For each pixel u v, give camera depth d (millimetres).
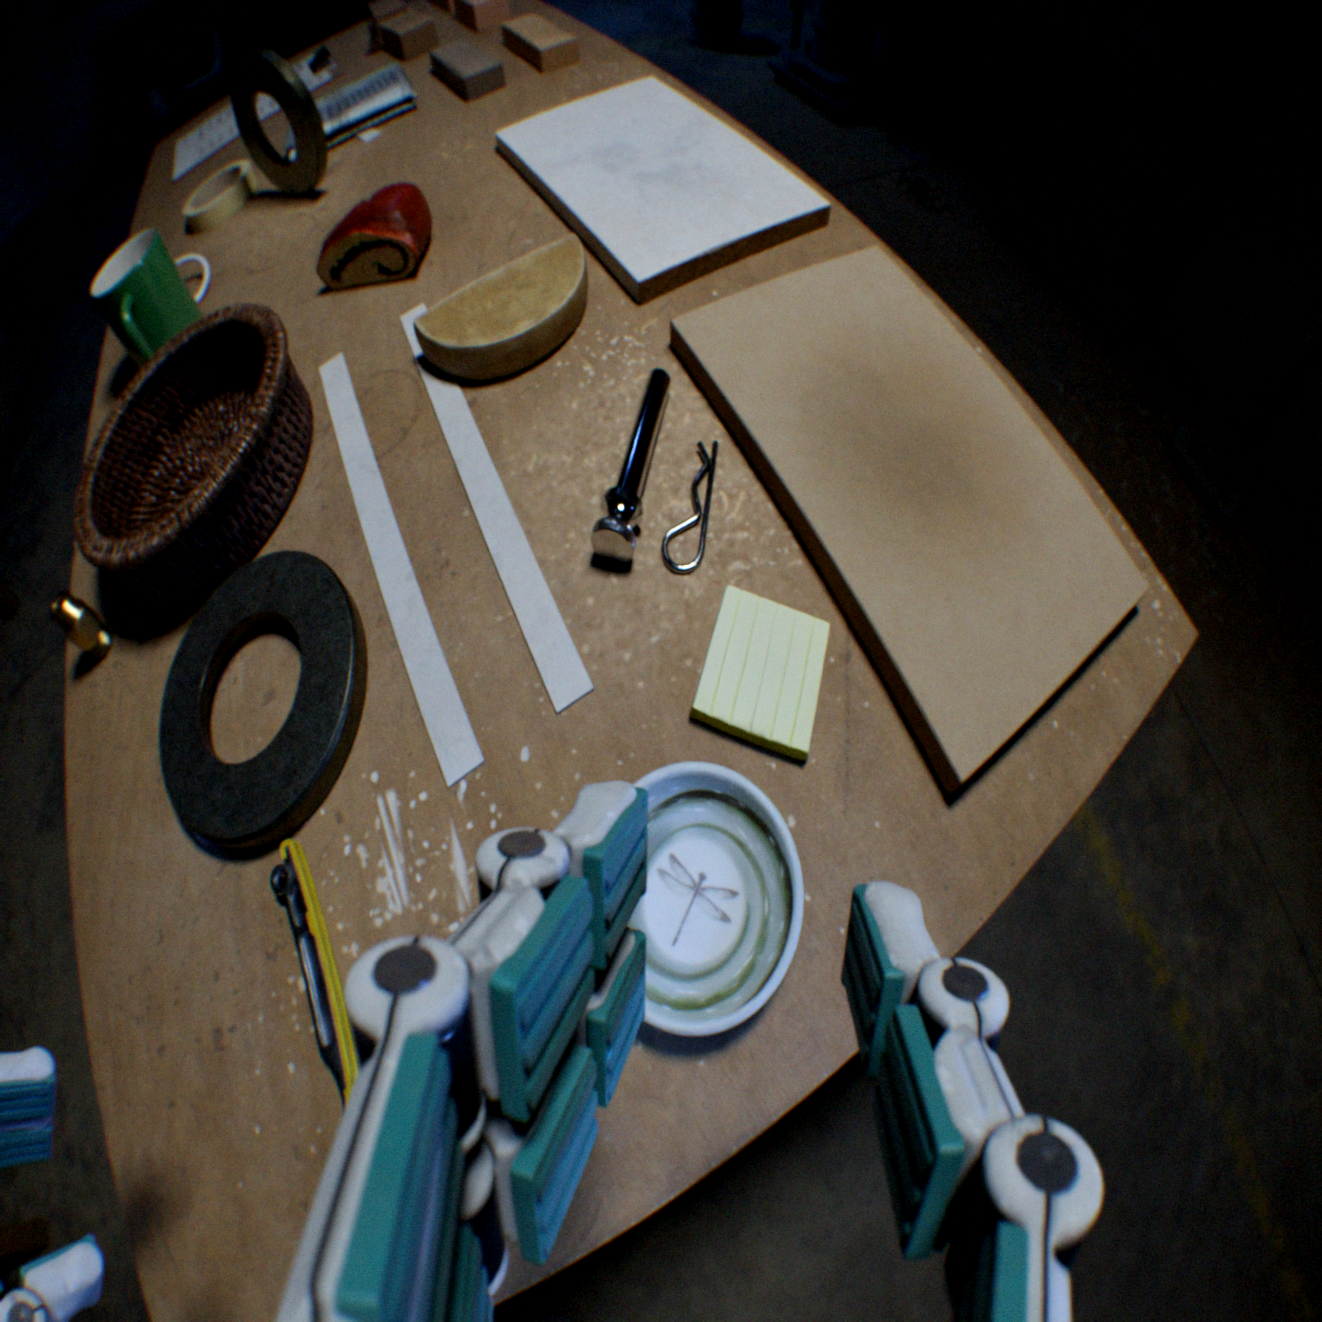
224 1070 228
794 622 297
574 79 586
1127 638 298
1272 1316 604
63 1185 803
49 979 985
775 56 2537
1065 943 999
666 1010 226
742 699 283
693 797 263
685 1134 223
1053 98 1361
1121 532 327
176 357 350
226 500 300
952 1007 72
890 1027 74
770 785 278
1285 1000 869
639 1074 233
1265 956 917
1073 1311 722
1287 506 1411
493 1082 66
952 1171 53
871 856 263
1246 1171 748
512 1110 63
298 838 273
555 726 292
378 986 56
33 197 2373
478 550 331
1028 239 1727
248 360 385
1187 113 1048
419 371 391
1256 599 1273
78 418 1769
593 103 516
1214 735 1132
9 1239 647
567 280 376
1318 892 946
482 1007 64
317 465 364
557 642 306
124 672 313
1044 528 306
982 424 336
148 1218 195
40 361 2031
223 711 300
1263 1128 774
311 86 680
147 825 274
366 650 307
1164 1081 864
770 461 325
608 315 402
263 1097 225
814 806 273
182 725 278
